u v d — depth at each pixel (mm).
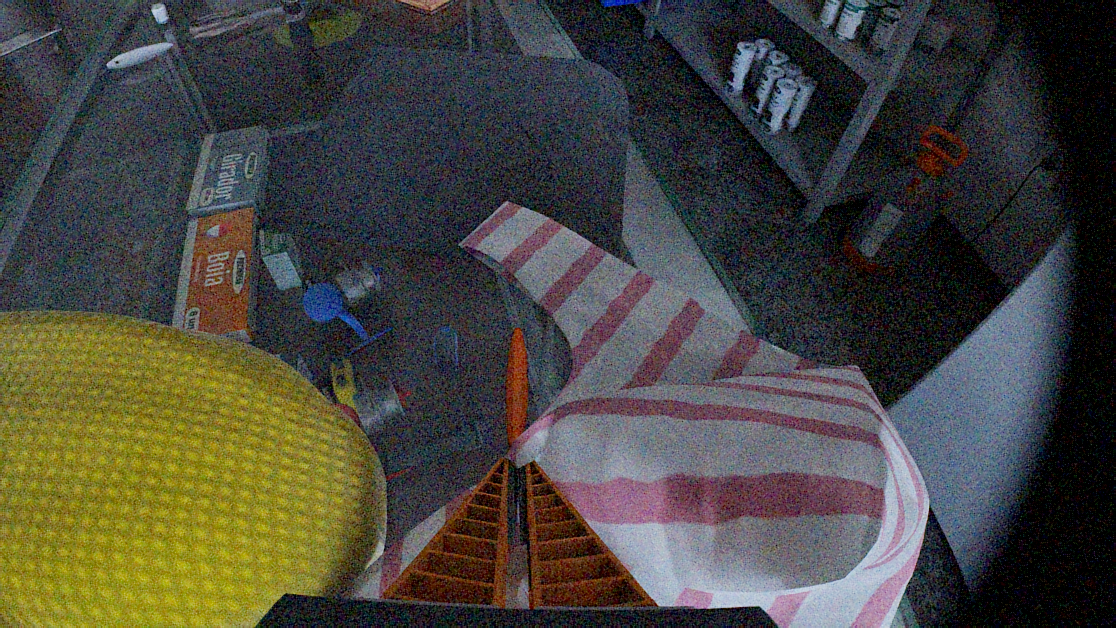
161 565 157
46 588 141
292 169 429
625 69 2122
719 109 1920
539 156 419
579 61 503
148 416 180
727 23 2135
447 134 444
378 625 63
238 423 197
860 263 1414
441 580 98
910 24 1039
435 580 98
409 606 67
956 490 884
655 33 2297
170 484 170
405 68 516
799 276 1423
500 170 411
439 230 375
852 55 1231
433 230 375
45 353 189
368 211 392
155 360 198
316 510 201
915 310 1321
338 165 428
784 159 1582
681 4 2259
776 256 1472
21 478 155
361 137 450
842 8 1268
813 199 1480
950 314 1303
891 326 1298
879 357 1247
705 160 1746
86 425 169
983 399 814
